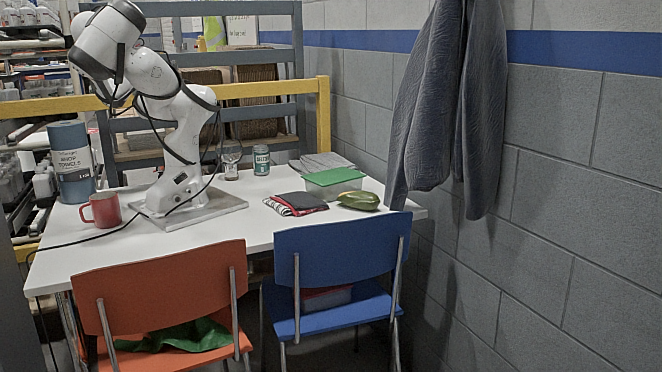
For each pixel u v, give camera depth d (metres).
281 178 1.830
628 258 0.905
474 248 1.352
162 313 1.098
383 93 1.705
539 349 1.165
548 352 1.138
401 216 1.287
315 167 1.881
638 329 0.904
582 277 1.015
